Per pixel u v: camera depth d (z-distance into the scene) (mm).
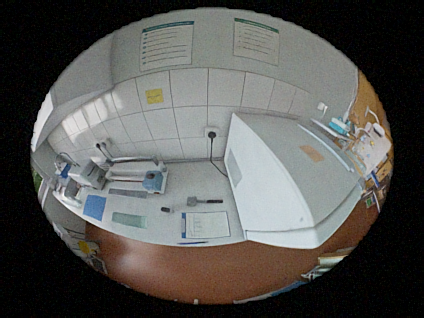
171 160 662
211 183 558
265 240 168
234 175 450
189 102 381
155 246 660
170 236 308
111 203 375
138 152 575
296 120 450
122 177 431
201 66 259
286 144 224
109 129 396
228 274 392
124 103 315
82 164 323
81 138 362
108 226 255
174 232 328
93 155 514
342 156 184
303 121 497
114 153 544
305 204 101
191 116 439
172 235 314
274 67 247
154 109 380
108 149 505
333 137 643
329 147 223
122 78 217
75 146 385
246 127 300
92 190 398
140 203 421
